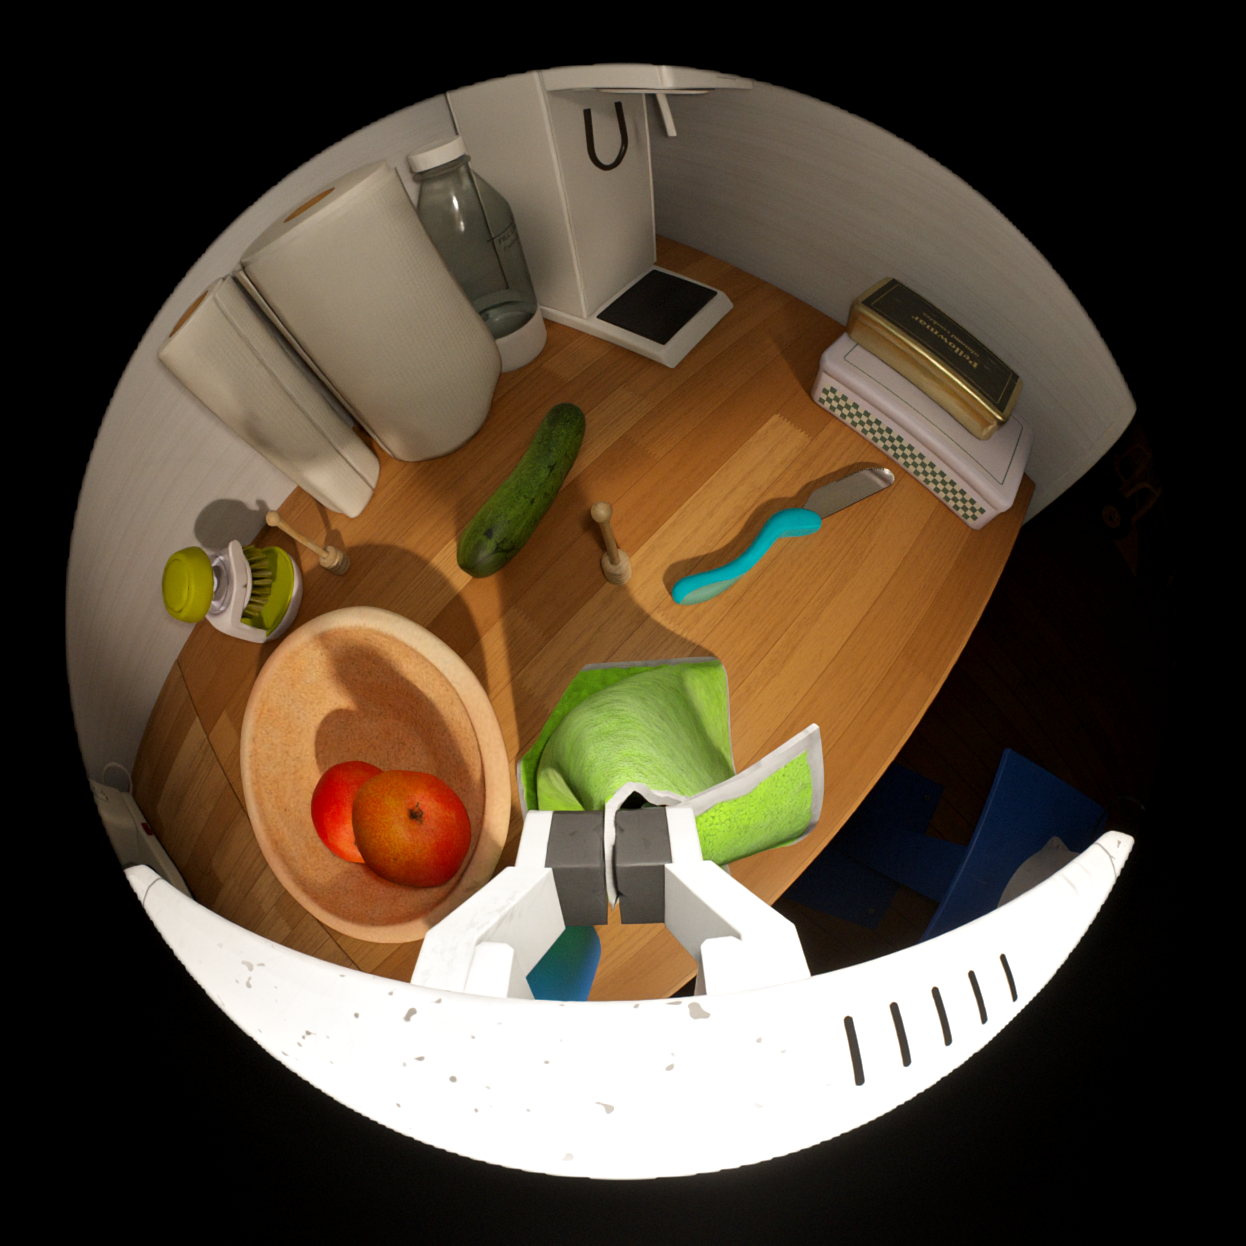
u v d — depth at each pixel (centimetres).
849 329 33.9
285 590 37.5
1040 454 34.7
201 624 40.2
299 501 42.4
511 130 20.7
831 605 35.5
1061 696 112.8
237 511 38.2
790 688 34.3
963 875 41.7
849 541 36.7
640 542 38.0
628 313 41.9
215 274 17.5
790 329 43.0
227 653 38.9
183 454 28.1
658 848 7.7
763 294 44.7
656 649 35.8
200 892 32.1
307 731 32.8
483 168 26.1
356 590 39.1
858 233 31.9
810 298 44.5
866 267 35.2
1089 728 107.9
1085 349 19.1
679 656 35.5
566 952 24.0
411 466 41.8
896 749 32.3
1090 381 21.6
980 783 110.4
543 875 7.1
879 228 29.5
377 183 16.6
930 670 33.5
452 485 40.8
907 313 30.5
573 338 44.4
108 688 29.2
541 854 7.6
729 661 35.1
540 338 42.2
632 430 40.7
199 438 28.8
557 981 20.3
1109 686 109.9
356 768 29.1
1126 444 111.6
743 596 36.2
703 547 37.5
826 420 39.8
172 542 32.2
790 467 38.7
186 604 25.8
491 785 27.2
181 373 17.6
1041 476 36.5
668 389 41.7
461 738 30.5
